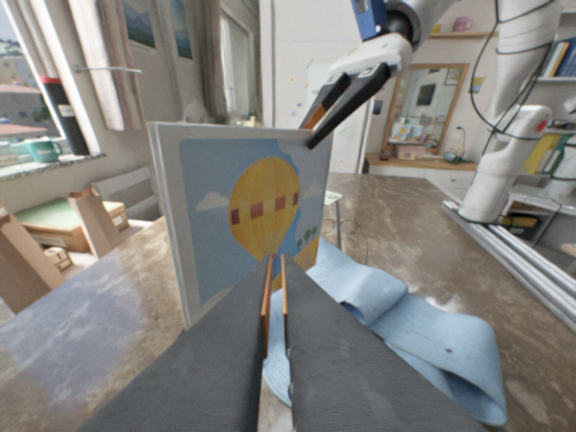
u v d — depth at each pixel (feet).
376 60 0.782
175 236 0.549
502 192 2.040
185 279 0.608
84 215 2.080
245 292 0.252
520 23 1.474
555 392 0.983
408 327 1.242
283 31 4.533
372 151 6.975
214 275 0.681
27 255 1.703
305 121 0.879
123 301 1.401
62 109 3.117
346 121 5.118
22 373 1.021
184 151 0.501
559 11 1.408
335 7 4.221
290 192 0.832
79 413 0.893
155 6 4.644
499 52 1.659
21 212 2.706
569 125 5.156
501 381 0.950
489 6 5.057
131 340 1.172
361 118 5.035
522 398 0.961
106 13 3.250
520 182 6.598
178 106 5.501
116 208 2.890
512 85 1.741
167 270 1.666
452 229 2.288
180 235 0.557
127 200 4.401
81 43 3.229
